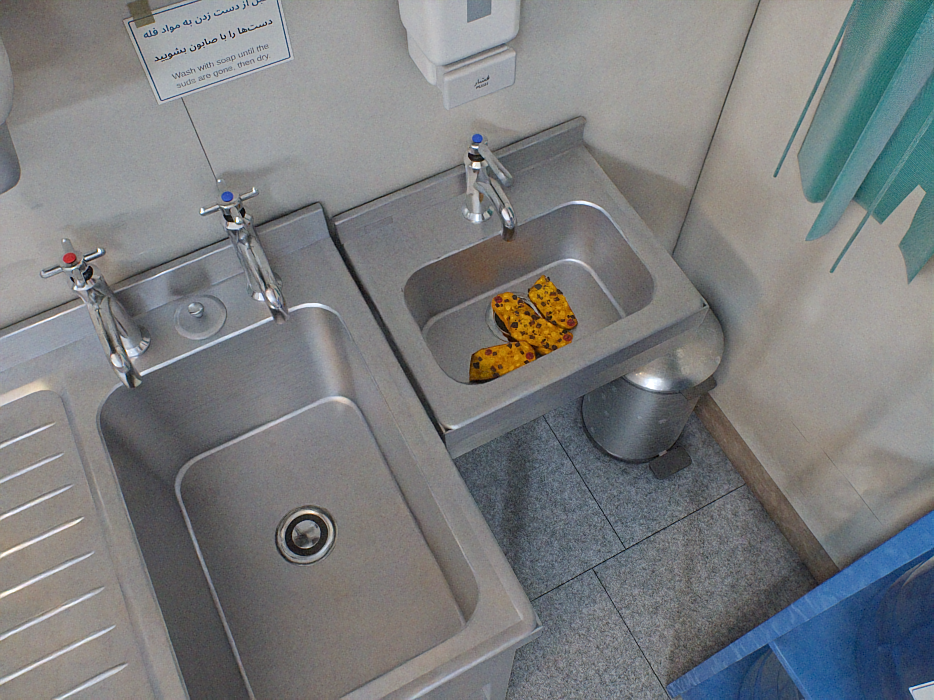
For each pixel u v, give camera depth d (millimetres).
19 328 1001
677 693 1626
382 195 1152
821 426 1527
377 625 1121
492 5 841
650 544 1835
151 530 1009
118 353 901
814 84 1181
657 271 1139
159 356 1050
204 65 850
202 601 1080
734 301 1618
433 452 983
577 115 1220
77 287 919
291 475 1227
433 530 1071
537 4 1006
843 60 1108
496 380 1059
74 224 935
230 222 958
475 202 1153
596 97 1207
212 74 863
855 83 1066
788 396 1585
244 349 1099
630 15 1102
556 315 1238
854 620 1116
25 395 1031
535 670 1709
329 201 1109
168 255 1045
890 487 1415
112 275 1026
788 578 1796
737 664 1627
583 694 1686
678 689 1608
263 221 1079
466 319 1247
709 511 1870
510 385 1056
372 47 937
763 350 1597
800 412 1571
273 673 1092
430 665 867
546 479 1911
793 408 1587
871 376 1337
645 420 1720
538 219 1194
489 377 1186
